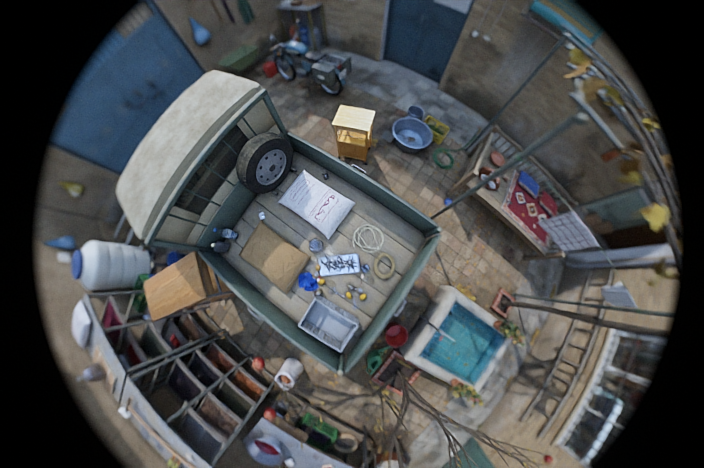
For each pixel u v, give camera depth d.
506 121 2.543
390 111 2.779
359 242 1.695
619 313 1.128
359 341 1.486
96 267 1.078
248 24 2.180
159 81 1.731
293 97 2.847
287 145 1.473
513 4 0.966
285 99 2.841
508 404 1.882
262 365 0.942
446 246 2.436
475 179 2.101
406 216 1.616
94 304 1.073
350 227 1.716
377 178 2.577
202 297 1.372
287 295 1.622
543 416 1.304
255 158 1.244
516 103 2.131
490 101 2.439
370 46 2.748
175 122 0.932
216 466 0.854
